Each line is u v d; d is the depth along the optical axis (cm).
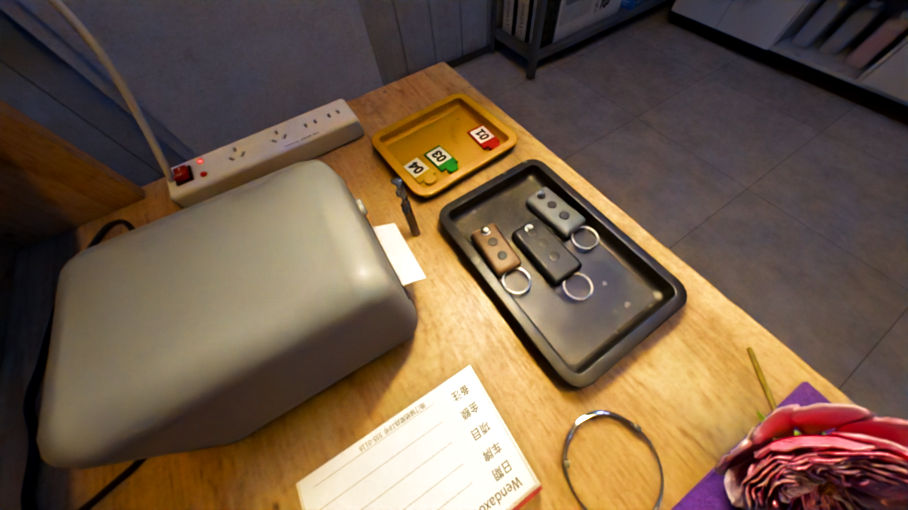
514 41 169.0
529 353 24.9
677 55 174.8
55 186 30.5
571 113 153.9
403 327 21.1
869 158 129.5
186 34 96.7
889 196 119.4
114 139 117.2
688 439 21.5
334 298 14.7
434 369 24.7
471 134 37.7
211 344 13.6
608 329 25.2
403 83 45.2
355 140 39.2
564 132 147.0
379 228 25.5
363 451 21.3
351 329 16.1
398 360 25.2
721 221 117.4
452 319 26.7
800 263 107.2
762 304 100.5
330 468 20.9
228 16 99.5
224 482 21.6
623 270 27.8
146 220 34.1
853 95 146.3
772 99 151.6
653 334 25.2
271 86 120.7
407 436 21.6
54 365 13.6
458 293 27.9
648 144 140.2
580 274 27.1
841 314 97.8
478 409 22.2
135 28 89.7
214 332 13.9
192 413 13.9
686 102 153.7
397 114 41.5
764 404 22.4
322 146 37.0
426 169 35.0
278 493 21.1
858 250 108.6
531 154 36.4
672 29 189.2
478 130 38.0
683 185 127.1
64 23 82.0
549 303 26.6
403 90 44.3
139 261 16.0
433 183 33.9
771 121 143.8
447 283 28.4
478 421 21.8
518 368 24.4
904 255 106.8
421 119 38.9
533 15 154.6
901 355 91.0
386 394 23.9
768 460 16.6
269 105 125.0
